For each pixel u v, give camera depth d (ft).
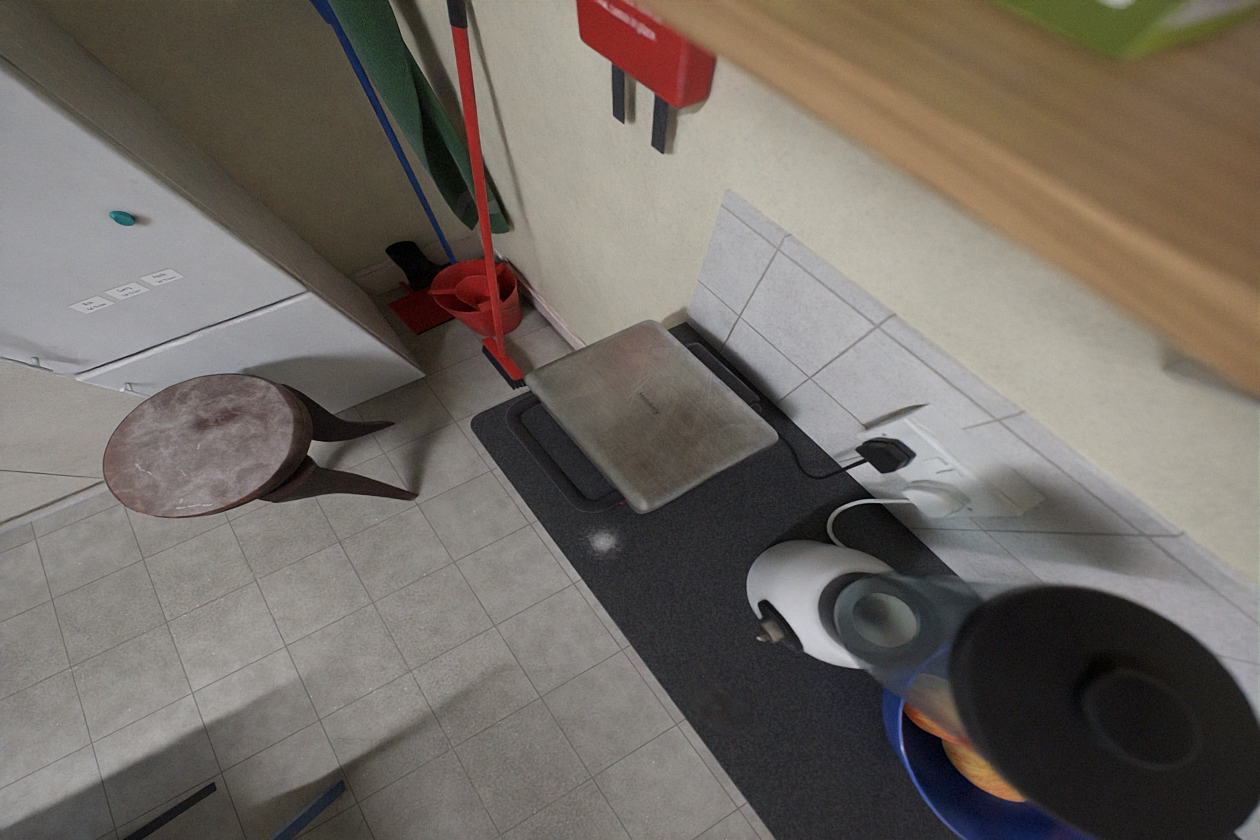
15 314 2.558
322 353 4.132
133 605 4.514
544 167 2.601
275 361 3.932
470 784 3.903
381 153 4.408
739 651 1.738
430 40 2.727
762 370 2.041
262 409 3.200
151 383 3.495
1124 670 0.688
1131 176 0.323
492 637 4.374
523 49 1.909
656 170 1.708
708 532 1.924
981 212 0.372
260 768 3.959
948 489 1.308
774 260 1.466
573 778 3.916
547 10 1.596
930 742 1.596
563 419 1.749
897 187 0.998
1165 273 0.305
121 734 4.069
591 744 4.015
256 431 3.135
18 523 4.803
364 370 4.697
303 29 3.303
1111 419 0.957
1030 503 1.200
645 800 3.850
